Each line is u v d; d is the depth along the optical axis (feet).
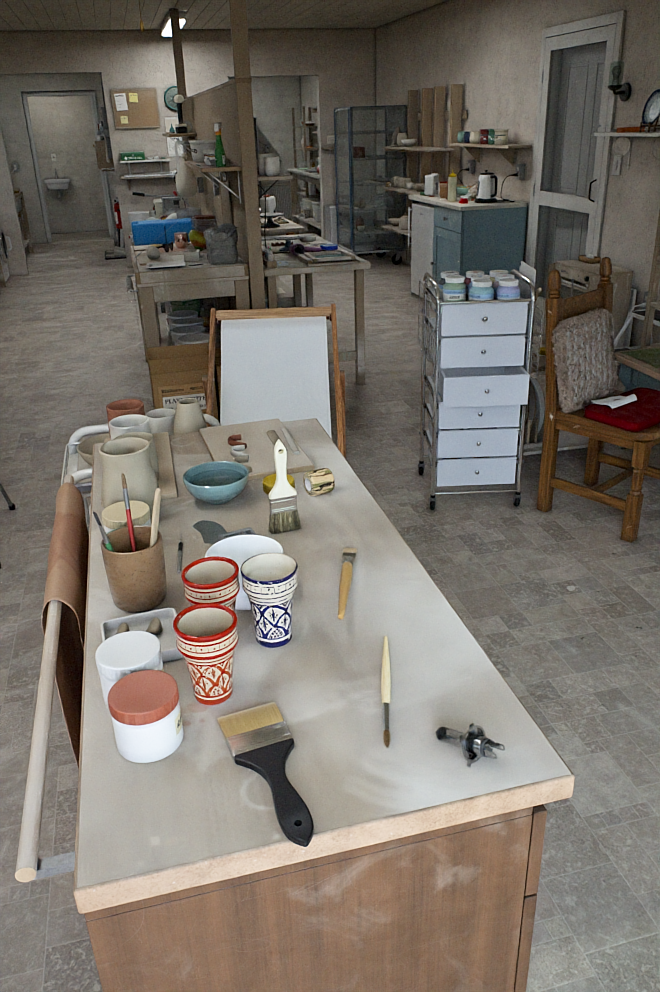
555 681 7.692
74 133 40.723
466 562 9.799
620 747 6.866
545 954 5.195
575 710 7.309
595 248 17.809
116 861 2.645
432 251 22.500
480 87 22.329
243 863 2.681
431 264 22.401
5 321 23.126
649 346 14.168
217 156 14.199
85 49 27.947
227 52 29.085
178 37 23.712
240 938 2.859
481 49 21.969
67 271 30.993
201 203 21.877
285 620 3.646
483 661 3.556
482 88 22.219
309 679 3.479
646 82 15.505
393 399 15.598
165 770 3.013
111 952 2.725
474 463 10.840
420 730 3.167
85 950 5.319
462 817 2.863
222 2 22.556
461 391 10.059
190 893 2.704
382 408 15.127
